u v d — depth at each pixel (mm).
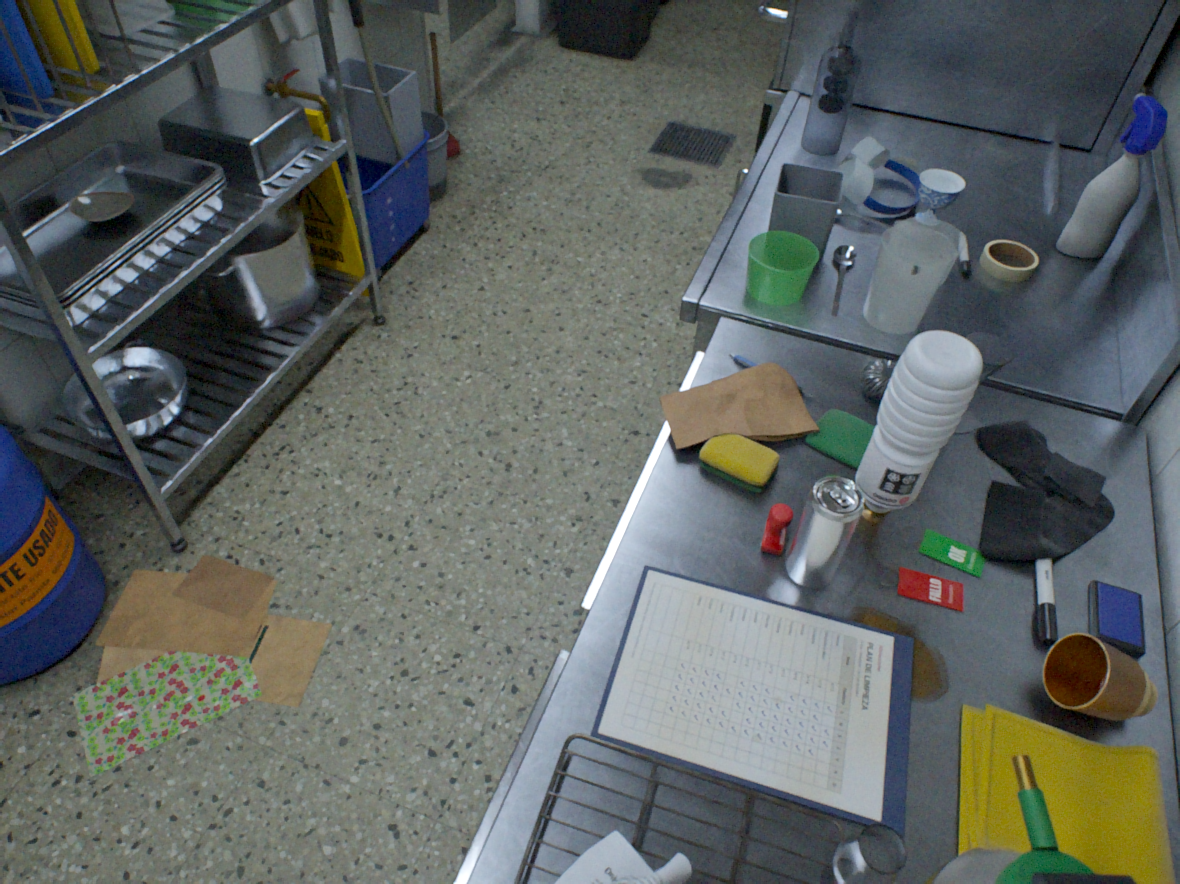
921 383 879
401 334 2637
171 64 1615
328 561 2057
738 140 3548
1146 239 1381
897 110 1878
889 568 1022
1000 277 1469
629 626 956
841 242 1533
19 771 1694
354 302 2737
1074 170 1737
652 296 2808
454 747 1755
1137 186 1429
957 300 1426
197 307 2382
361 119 2631
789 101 1890
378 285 2802
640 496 1091
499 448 2326
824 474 1125
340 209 2460
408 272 2855
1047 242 1554
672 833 809
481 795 1691
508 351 2599
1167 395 1182
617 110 3696
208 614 1944
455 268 2879
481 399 2453
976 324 1384
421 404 2432
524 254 2947
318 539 2101
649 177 3322
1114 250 1530
